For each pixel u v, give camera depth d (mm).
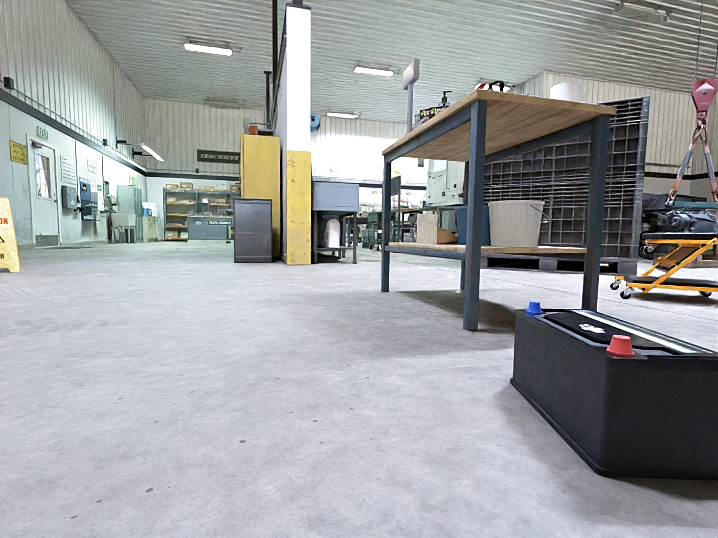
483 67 11800
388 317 1571
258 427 664
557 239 3691
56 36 8231
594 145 1469
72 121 8935
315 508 469
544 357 721
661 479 535
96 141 10290
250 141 4891
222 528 435
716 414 525
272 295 2096
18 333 1251
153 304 1787
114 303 1800
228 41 10346
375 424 680
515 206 1492
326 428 663
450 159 2314
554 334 683
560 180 3644
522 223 1496
